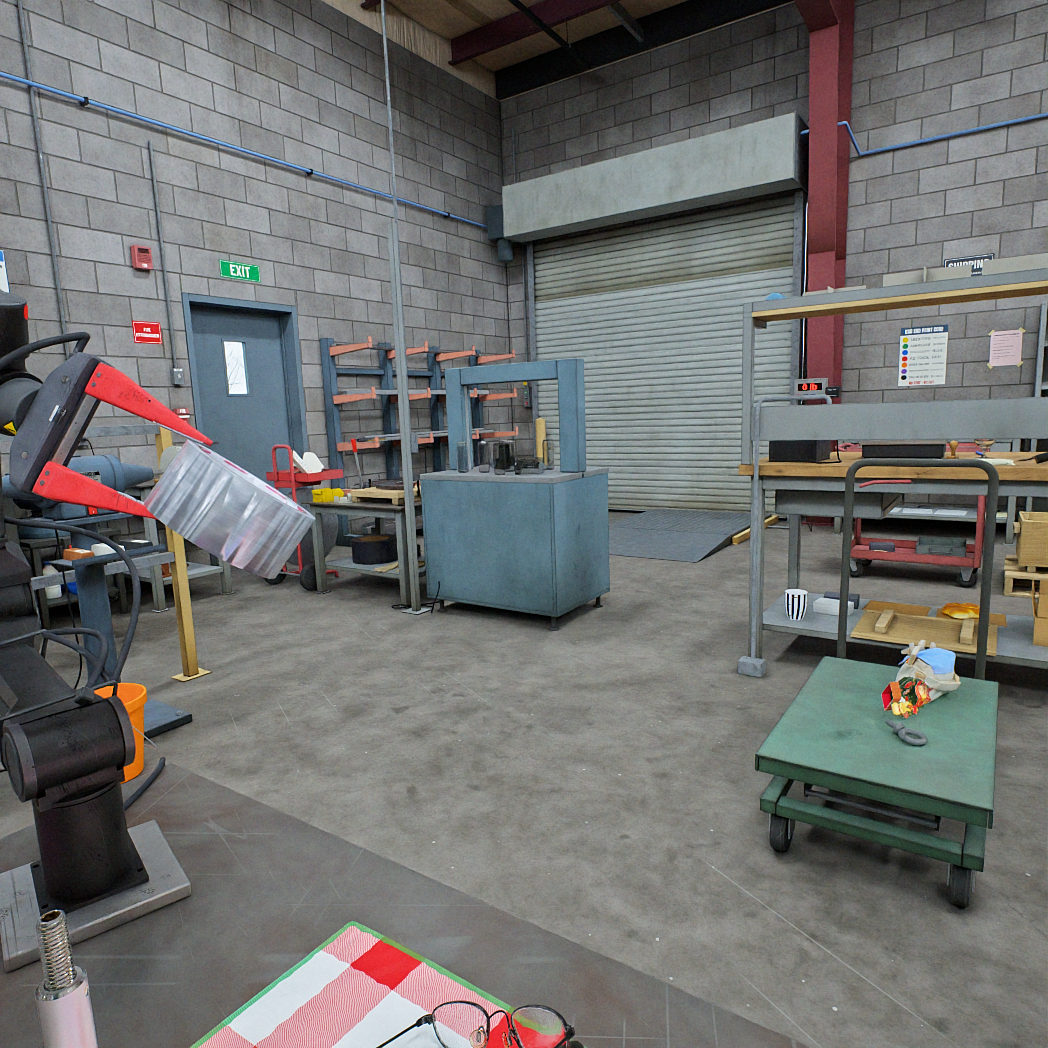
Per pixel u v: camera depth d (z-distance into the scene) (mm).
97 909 578
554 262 8054
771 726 2569
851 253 6402
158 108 4975
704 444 7314
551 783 2235
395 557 4800
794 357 6667
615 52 7252
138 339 4955
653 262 7406
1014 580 4367
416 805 2138
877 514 2881
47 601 4164
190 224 5217
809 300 2757
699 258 7125
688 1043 451
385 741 2566
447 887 609
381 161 6721
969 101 5761
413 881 618
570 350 8077
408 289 7122
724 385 7139
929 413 2590
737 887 1723
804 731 1891
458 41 7367
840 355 6565
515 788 2213
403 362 4004
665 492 7618
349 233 6455
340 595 4693
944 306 6071
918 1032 1312
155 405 558
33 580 2727
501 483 3773
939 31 5800
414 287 7190
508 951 534
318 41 6050
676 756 2376
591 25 7168
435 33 7246
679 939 1563
